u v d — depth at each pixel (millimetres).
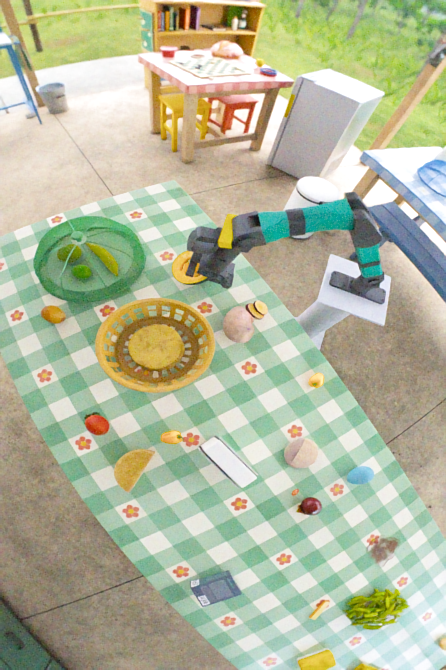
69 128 2025
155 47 1774
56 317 748
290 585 663
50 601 1091
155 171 1951
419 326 1857
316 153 1802
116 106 2197
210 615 611
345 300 909
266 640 599
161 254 896
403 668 592
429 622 654
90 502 669
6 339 755
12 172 1804
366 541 725
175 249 908
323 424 812
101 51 2653
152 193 969
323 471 773
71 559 1188
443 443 1639
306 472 766
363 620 617
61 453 694
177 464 730
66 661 980
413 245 1494
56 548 1194
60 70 2388
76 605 1107
